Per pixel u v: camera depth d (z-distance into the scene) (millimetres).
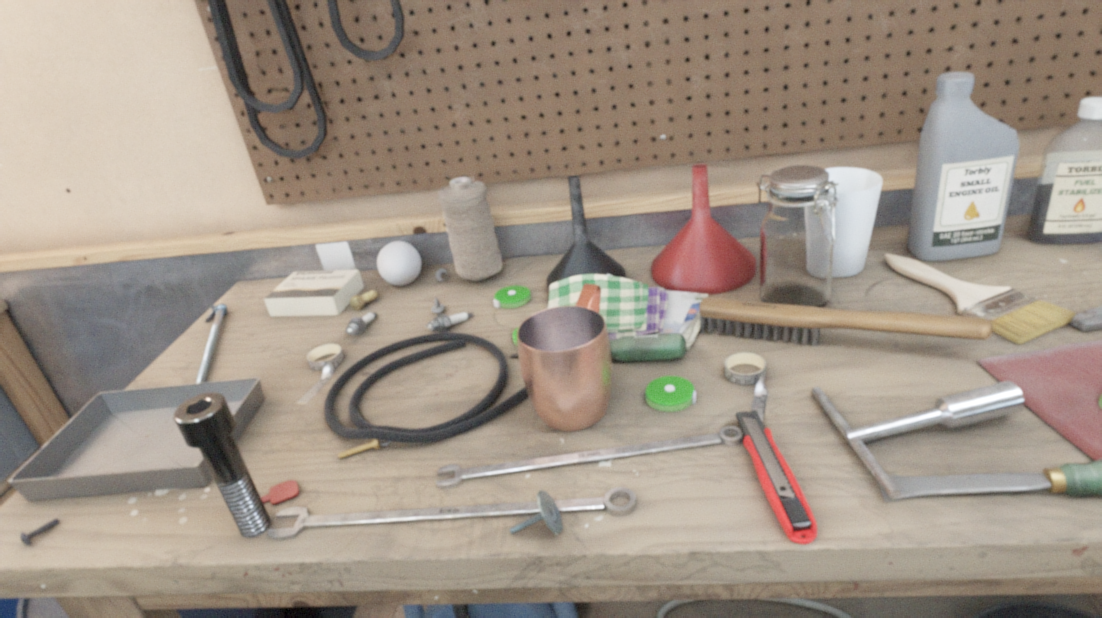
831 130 947
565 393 649
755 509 569
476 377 794
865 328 724
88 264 1145
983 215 852
